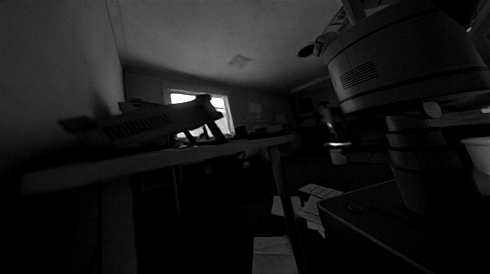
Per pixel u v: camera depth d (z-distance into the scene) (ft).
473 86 1.075
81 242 1.086
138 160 0.696
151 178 5.870
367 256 1.329
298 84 11.542
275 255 1.959
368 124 10.608
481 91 1.136
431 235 1.226
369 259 1.315
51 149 0.836
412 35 1.219
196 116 1.075
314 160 7.608
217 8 4.069
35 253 0.593
